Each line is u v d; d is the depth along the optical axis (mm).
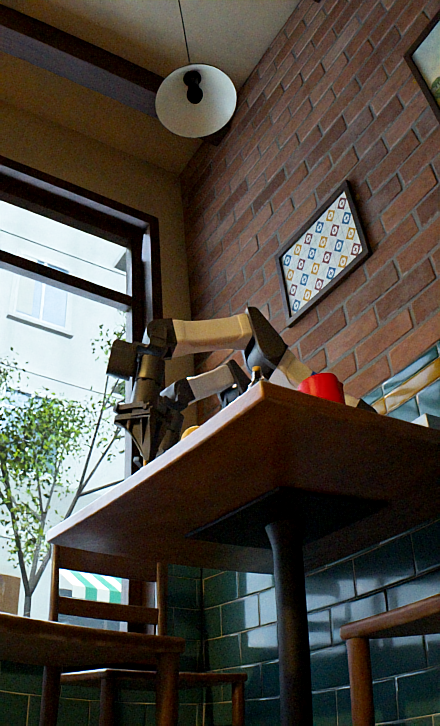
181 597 1824
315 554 1312
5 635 654
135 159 3096
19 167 2720
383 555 1227
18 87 2886
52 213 2786
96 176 2896
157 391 1171
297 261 1966
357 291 1650
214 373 1565
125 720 1510
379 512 1085
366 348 1540
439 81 1494
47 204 2780
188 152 3056
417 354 1349
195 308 2585
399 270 1503
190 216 2908
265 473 936
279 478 951
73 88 2860
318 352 1737
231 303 2317
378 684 1070
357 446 853
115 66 2642
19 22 2548
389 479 953
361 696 583
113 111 2929
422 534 1141
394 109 1680
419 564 1115
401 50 1699
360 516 1077
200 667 1688
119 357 1202
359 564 1288
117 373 1201
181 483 982
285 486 977
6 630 629
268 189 2290
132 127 2984
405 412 1328
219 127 1985
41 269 2552
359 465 906
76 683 1316
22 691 1475
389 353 1447
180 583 1854
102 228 2831
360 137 1820
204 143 2981
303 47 2294
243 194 2471
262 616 1543
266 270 2150
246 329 1248
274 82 2456
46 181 2737
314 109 2117
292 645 934
